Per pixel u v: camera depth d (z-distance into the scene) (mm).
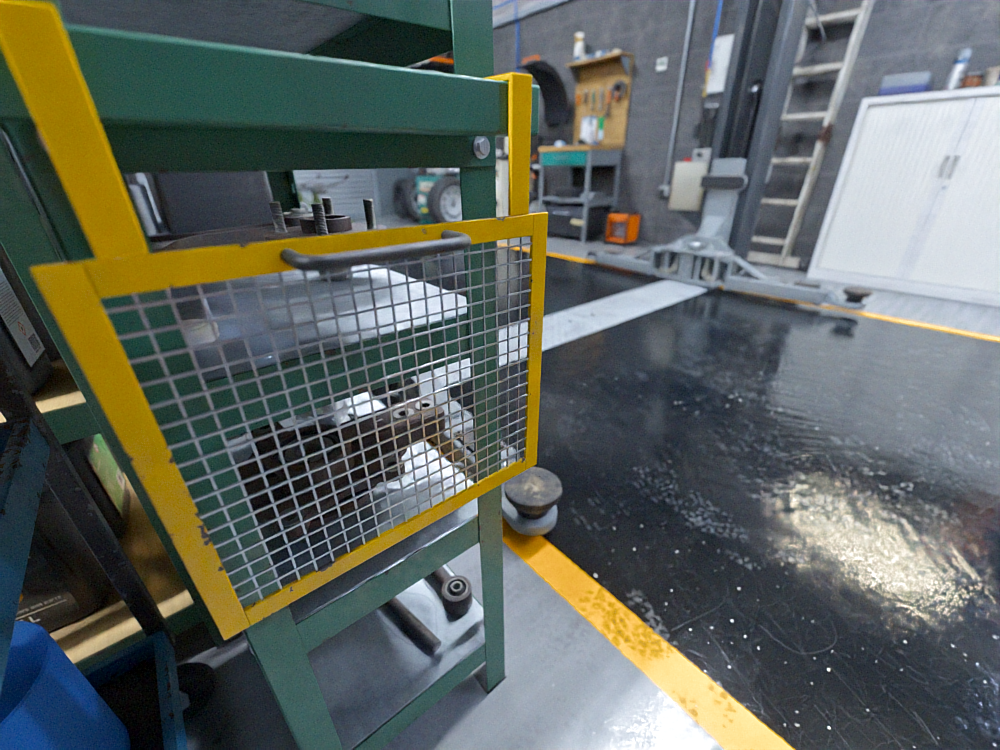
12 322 517
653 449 1249
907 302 2486
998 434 1293
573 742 620
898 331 2072
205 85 186
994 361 1754
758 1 2554
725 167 2710
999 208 2276
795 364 1754
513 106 280
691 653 730
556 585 851
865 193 2665
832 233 2851
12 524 322
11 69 152
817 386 1582
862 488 1089
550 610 804
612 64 4111
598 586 848
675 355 1852
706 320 2253
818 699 665
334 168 274
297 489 449
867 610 795
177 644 756
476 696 675
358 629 642
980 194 2313
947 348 1880
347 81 219
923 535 951
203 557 256
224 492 305
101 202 175
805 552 914
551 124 4890
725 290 2769
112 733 472
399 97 238
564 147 4198
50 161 197
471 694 678
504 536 965
